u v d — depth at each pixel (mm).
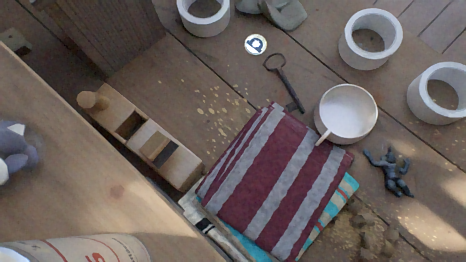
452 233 626
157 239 287
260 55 716
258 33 728
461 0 1728
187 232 288
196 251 284
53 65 715
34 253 150
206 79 704
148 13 639
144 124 621
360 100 670
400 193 627
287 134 633
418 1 1731
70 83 705
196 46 723
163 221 290
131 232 288
